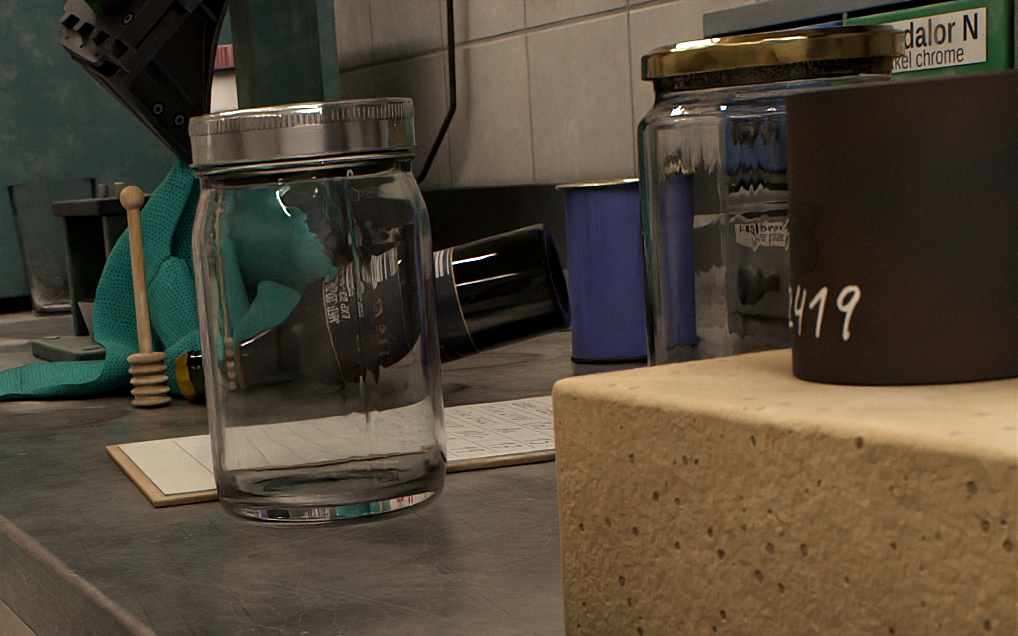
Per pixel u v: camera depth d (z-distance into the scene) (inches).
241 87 50.76
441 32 78.14
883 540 12.34
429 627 18.58
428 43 79.54
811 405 13.40
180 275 40.93
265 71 49.79
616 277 38.81
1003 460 11.18
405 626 18.71
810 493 13.00
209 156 23.40
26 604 25.73
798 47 23.51
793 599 13.39
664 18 61.66
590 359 39.47
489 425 30.89
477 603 19.40
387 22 83.31
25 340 59.27
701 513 14.33
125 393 41.75
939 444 11.70
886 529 12.29
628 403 15.07
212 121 23.19
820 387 14.27
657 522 14.95
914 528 12.03
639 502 15.16
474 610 19.11
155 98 39.95
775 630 13.66
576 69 67.78
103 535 25.01
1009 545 11.24
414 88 81.66
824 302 14.25
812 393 13.99
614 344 39.15
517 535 22.64
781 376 15.10
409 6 80.79
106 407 39.43
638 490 15.14
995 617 11.45
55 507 27.55
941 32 32.70
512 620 18.57
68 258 52.21
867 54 23.75
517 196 72.79
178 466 29.42
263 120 22.77
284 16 49.66
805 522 13.11
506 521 23.56
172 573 22.20
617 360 39.18
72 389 41.00
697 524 14.41
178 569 22.40
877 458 12.26
